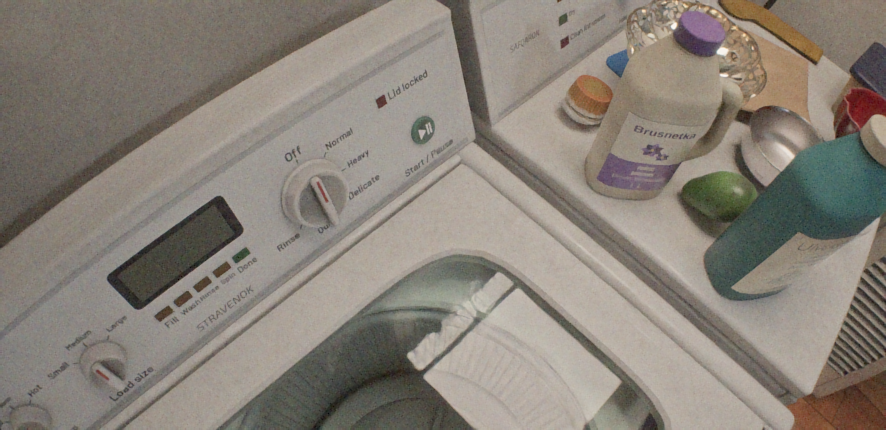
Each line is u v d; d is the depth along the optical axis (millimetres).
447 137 608
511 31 606
